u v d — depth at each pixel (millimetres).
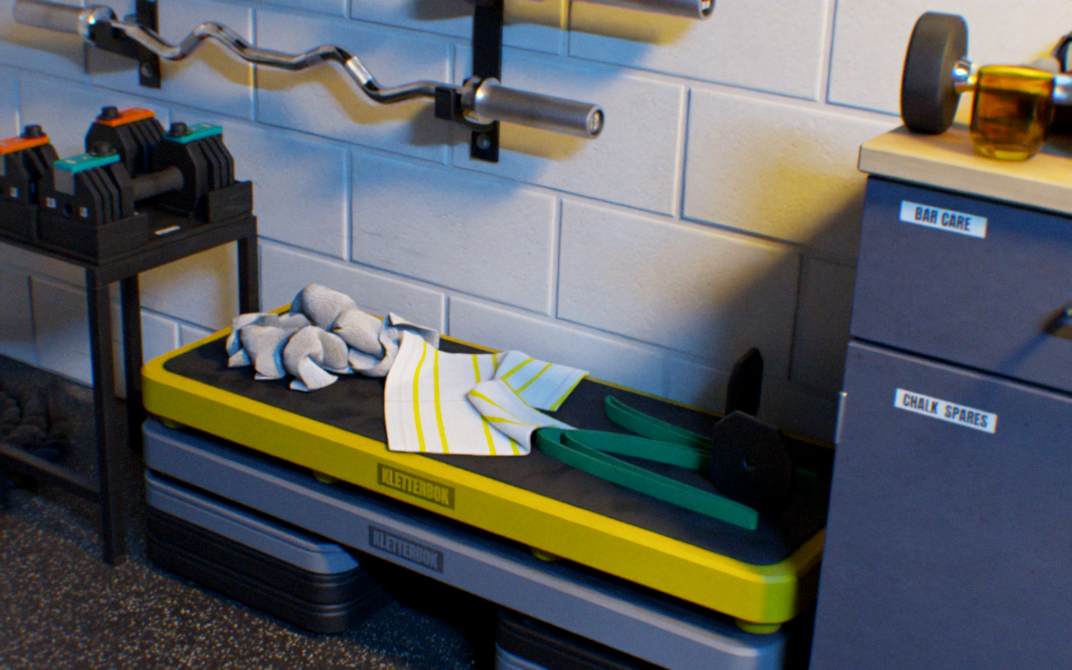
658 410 2426
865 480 1840
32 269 3292
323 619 2450
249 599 2523
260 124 2826
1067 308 1615
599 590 2148
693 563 2035
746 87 2279
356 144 2714
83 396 3258
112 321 3195
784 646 2054
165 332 3115
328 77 2703
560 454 2257
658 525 2097
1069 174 1631
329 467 2338
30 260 3288
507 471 2225
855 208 2237
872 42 2154
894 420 1797
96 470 2963
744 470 2142
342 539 2366
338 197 2767
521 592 2198
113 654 2415
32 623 2484
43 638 2447
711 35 2285
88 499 2637
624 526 2100
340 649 2450
